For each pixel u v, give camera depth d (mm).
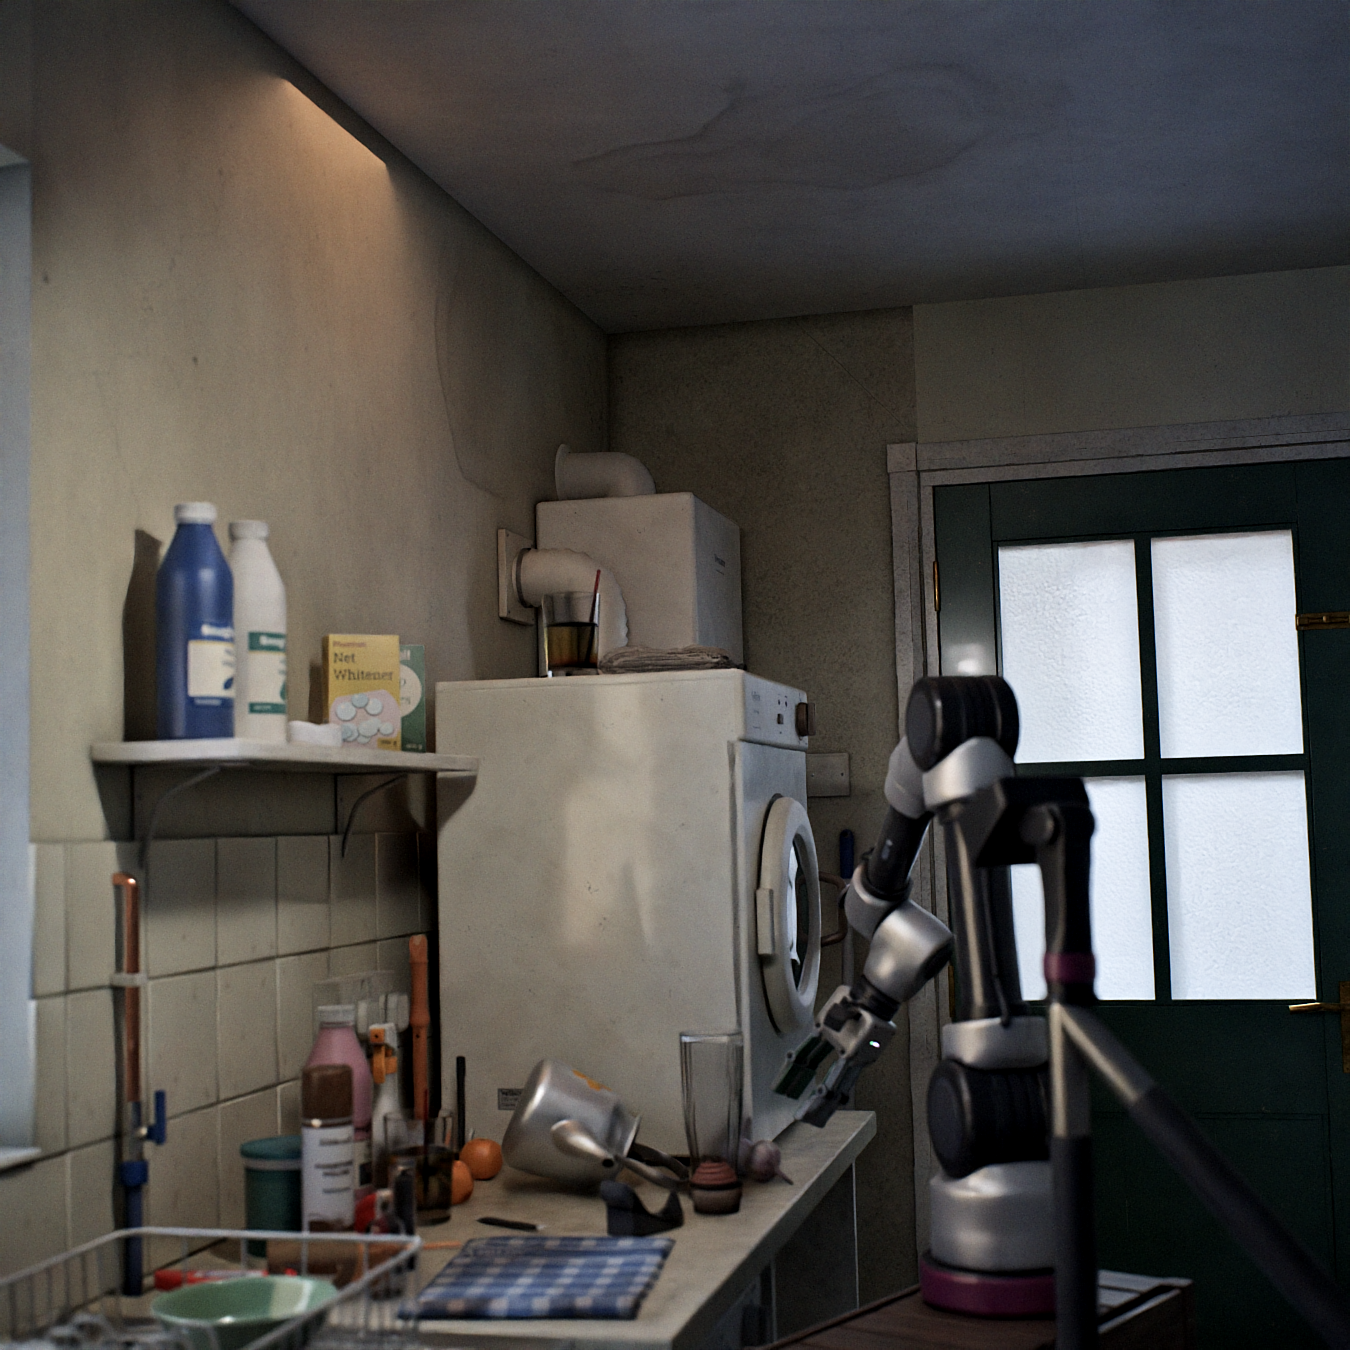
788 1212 2231
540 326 3470
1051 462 3672
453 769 2466
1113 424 3645
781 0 2342
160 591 1961
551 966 2562
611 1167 2258
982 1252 1909
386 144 2778
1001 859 1681
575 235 3259
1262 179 3057
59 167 1914
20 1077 1793
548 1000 2559
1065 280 3613
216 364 2227
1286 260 3516
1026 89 2651
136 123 2069
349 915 2509
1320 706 3512
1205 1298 3497
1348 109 2757
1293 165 2993
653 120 2733
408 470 2805
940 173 2991
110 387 1992
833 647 3752
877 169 2965
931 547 3717
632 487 3498
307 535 2452
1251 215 3243
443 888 2609
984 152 2901
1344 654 3508
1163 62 2567
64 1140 1831
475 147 2823
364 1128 2177
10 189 1868
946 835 2041
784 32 2438
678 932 2520
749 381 3836
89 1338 1649
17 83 1847
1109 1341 1855
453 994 2594
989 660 3674
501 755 2602
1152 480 3620
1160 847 3570
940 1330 1856
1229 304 3606
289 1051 2316
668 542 3313
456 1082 2584
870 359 3776
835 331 3798
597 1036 2538
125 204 2039
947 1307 1918
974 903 2000
